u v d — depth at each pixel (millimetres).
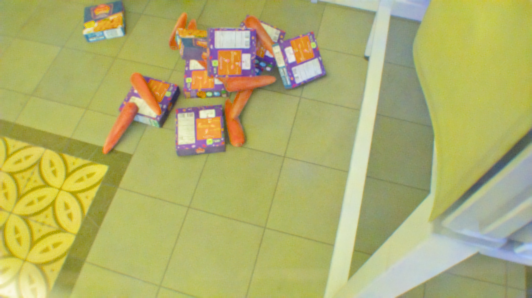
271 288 908
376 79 927
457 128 178
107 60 1241
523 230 167
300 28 1303
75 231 972
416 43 229
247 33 1077
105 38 1284
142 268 929
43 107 1156
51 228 975
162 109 1105
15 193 1021
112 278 917
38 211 997
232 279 918
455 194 157
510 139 120
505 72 138
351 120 1129
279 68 1134
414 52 232
